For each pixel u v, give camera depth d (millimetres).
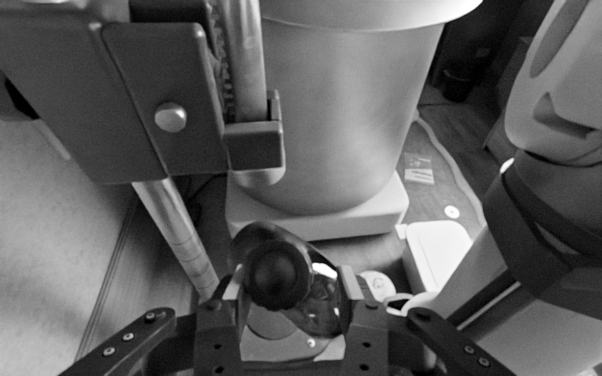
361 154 354
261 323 396
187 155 168
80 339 298
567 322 108
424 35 280
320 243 499
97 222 338
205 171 179
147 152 162
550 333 114
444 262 400
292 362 379
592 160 83
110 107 140
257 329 390
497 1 2132
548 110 85
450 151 2015
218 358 78
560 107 76
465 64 2414
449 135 2135
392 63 277
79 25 114
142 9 144
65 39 117
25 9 112
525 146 96
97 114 141
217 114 152
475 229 533
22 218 242
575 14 83
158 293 430
